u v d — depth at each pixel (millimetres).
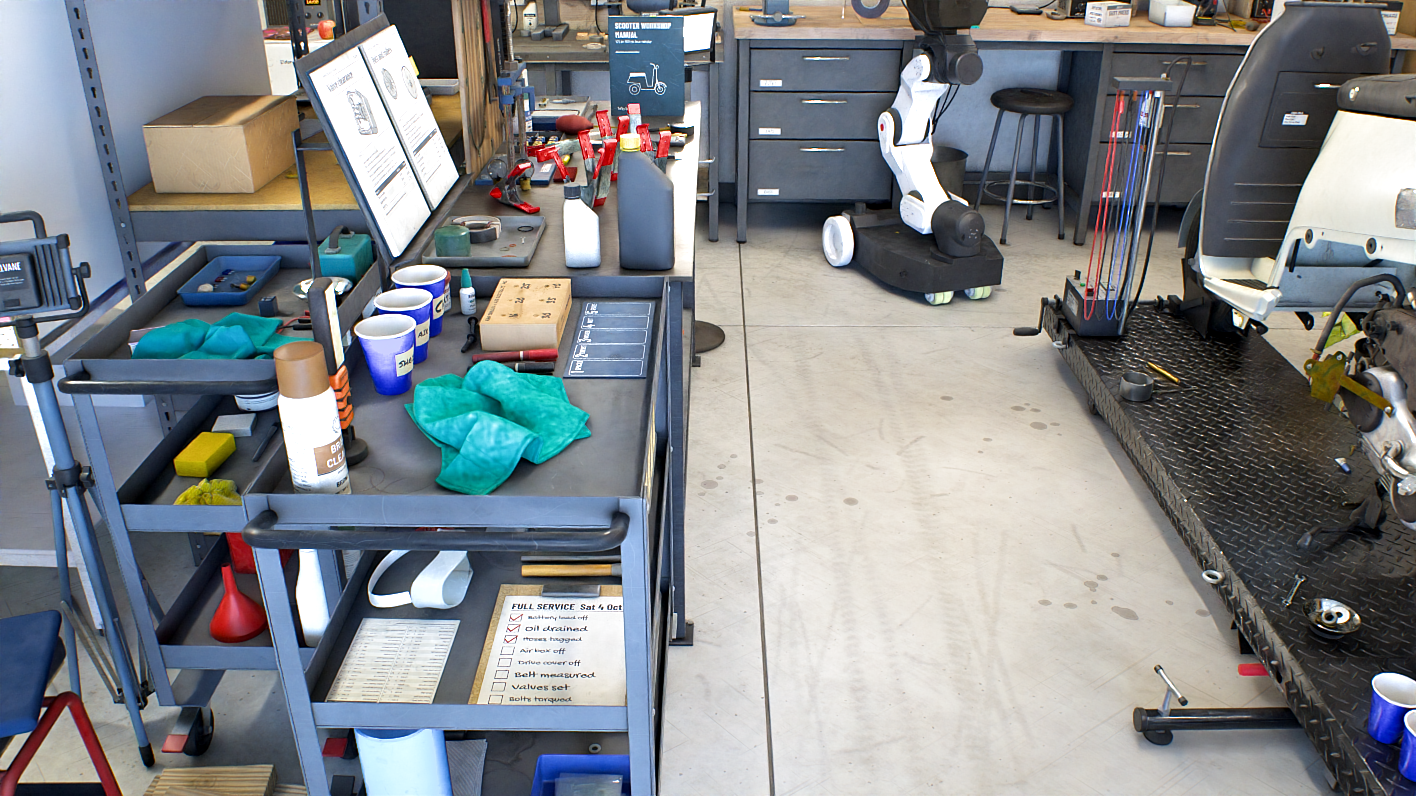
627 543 1345
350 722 1480
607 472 1449
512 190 2442
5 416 2900
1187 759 2130
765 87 4543
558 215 2384
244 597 2120
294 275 2235
